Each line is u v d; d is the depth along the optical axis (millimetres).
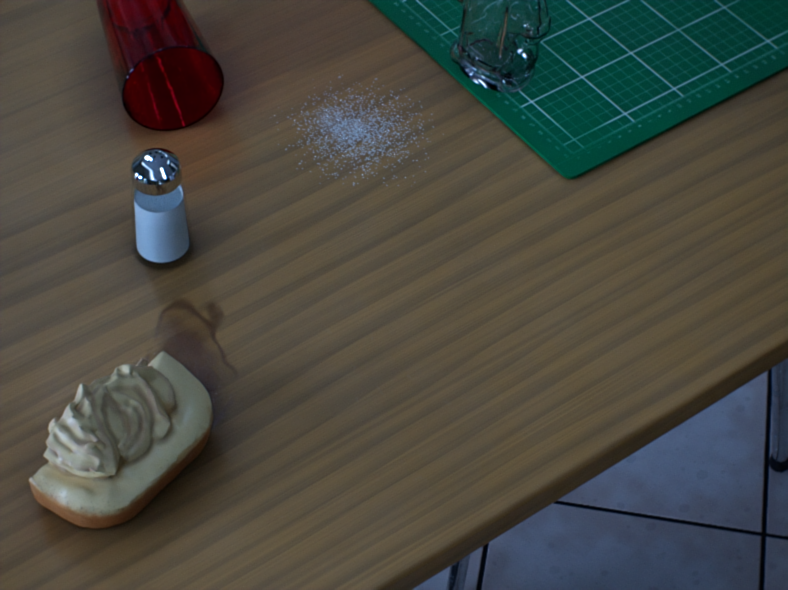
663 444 2064
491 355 1181
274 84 1352
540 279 1228
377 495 1103
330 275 1224
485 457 1125
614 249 1249
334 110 1335
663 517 1997
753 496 2018
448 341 1188
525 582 1933
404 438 1133
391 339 1188
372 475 1113
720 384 1175
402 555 1075
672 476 2034
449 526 1090
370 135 1317
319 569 1066
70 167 1286
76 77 1351
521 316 1205
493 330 1196
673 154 1315
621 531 1981
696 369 1178
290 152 1303
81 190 1271
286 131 1318
